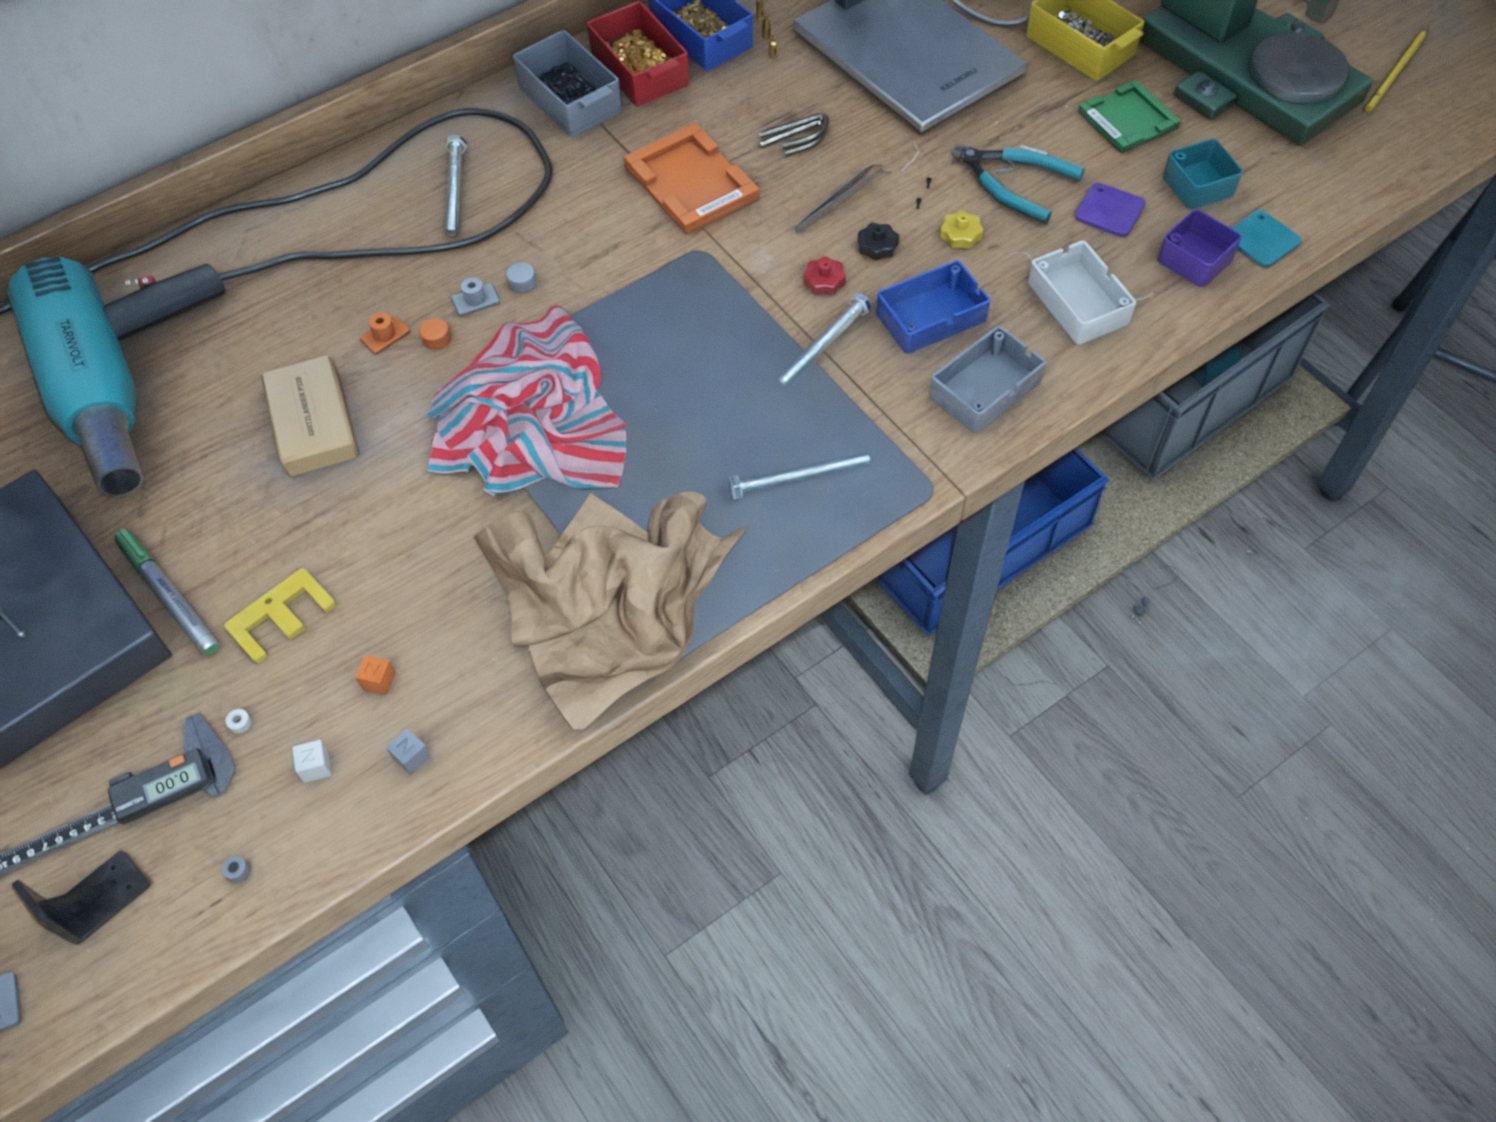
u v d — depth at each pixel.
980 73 1.372
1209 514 2.186
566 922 1.863
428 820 0.990
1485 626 2.074
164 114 1.248
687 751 1.990
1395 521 2.174
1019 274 1.253
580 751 1.026
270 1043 1.100
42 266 1.182
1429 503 2.190
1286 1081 1.742
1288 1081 1.742
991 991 1.806
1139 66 1.397
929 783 1.901
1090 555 1.919
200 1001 0.941
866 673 2.050
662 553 1.013
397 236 1.291
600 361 1.205
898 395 1.183
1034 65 1.400
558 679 1.025
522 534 1.022
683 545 1.027
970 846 1.909
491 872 1.901
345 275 1.267
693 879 1.891
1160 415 1.883
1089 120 1.353
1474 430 2.263
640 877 1.894
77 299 1.170
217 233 1.297
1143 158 1.328
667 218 1.297
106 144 1.235
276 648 1.065
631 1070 1.762
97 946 0.947
